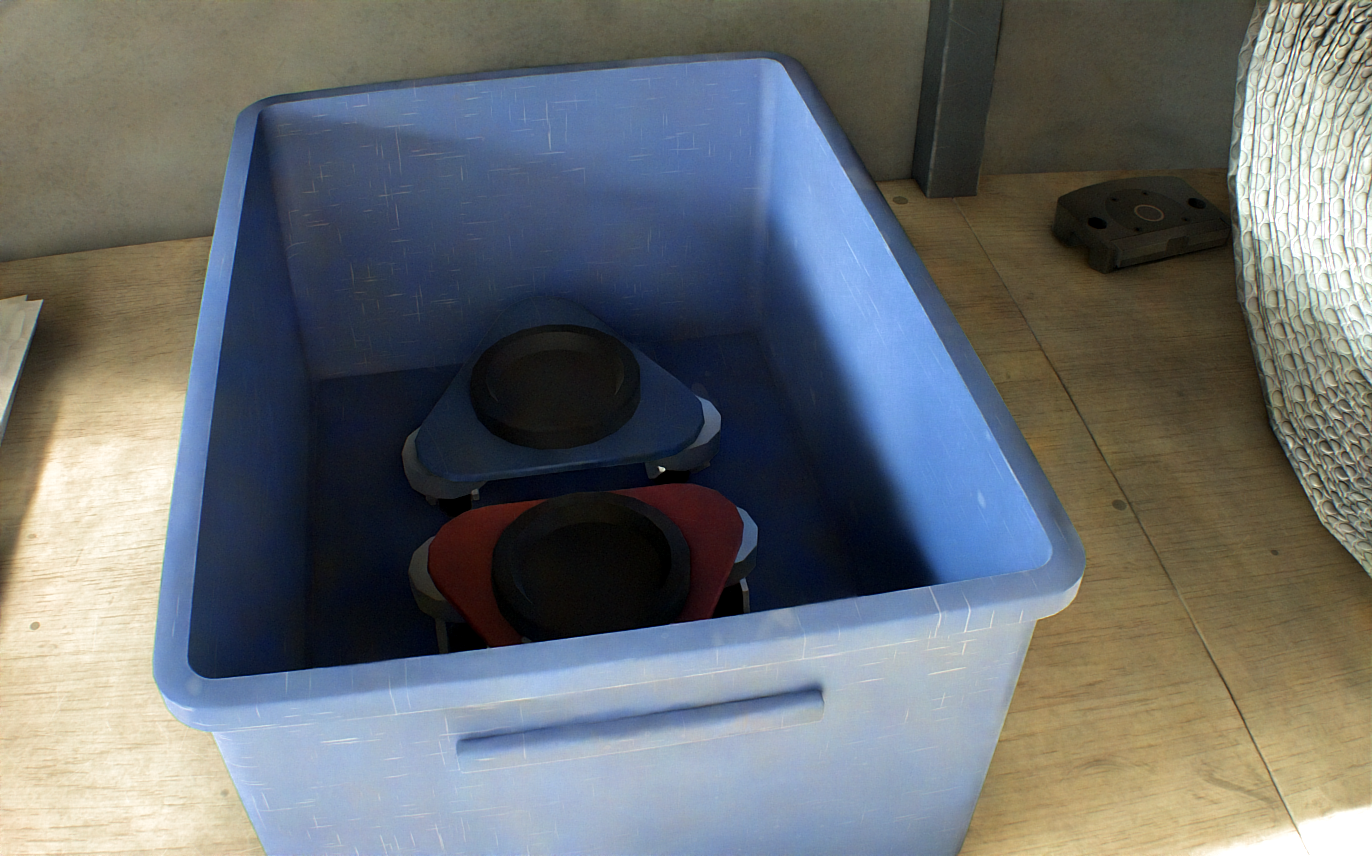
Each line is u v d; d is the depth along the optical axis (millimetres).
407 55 863
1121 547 677
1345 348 659
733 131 726
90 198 882
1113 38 939
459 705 386
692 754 442
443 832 445
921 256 884
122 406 751
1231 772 565
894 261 553
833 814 486
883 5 896
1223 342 819
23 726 569
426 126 687
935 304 529
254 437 551
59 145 851
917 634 407
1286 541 680
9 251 894
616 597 549
